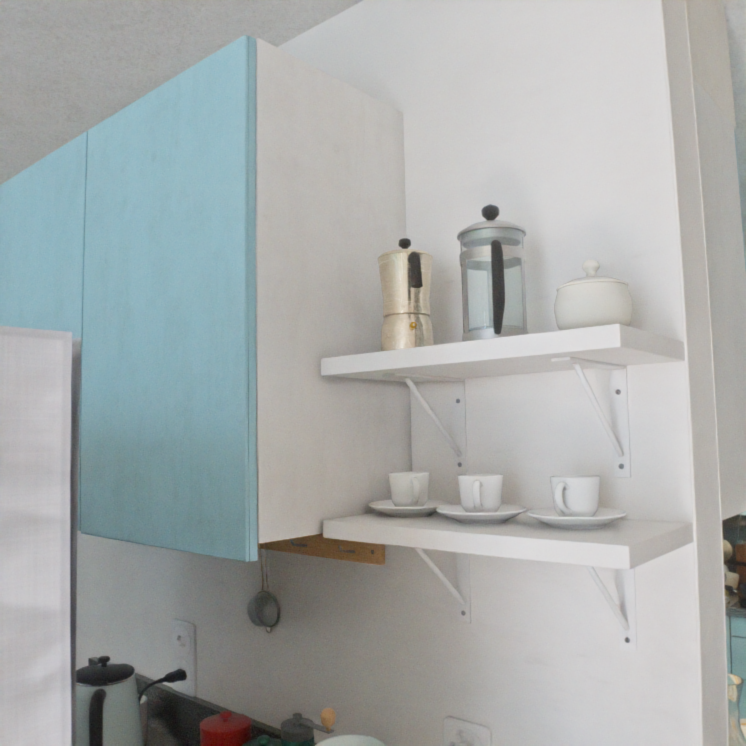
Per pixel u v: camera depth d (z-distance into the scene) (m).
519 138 1.082
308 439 1.011
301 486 0.995
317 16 1.364
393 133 1.211
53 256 1.327
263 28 1.401
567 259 1.021
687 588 0.888
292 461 0.985
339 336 1.075
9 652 0.344
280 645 1.374
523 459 1.051
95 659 1.810
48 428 0.366
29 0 1.277
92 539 1.870
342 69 1.342
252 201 0.965
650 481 0.927
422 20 1.219
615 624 0.946
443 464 1.145
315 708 1.304
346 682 1.257
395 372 0.994
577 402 1.000
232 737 1.291
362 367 0.975
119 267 1.162
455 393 1.132
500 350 0.834
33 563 0.356
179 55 1.493
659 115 0.941
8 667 0.343
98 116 1.768
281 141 1.011
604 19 0.998
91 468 1.190
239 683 1.449
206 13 1.343
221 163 0.993
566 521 0.839
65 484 0.370
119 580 1.772
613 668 0.944
